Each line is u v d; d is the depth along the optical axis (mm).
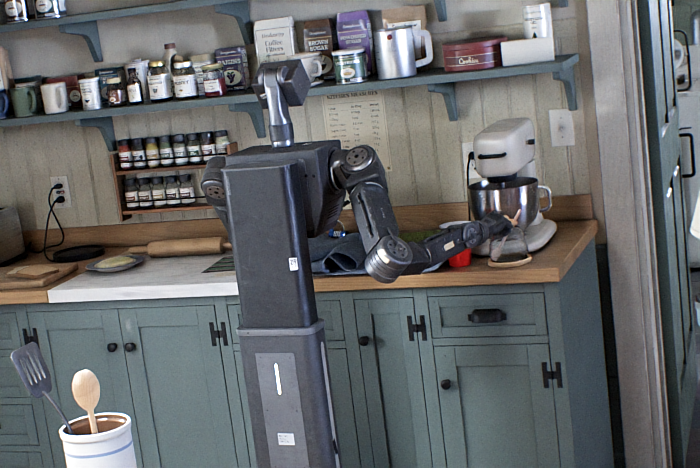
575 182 4380
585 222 4345
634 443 4503
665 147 4633
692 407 5185
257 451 3821
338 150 3735
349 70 4317
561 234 4223
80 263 4826
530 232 4125
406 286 3996
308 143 3791
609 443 4496
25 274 4563
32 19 4801
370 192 3624
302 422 3729
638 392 4456
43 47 4962
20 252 5017
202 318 4310
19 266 4805
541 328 3916
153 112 4863
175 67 4545
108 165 4982
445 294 3996
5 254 4927
